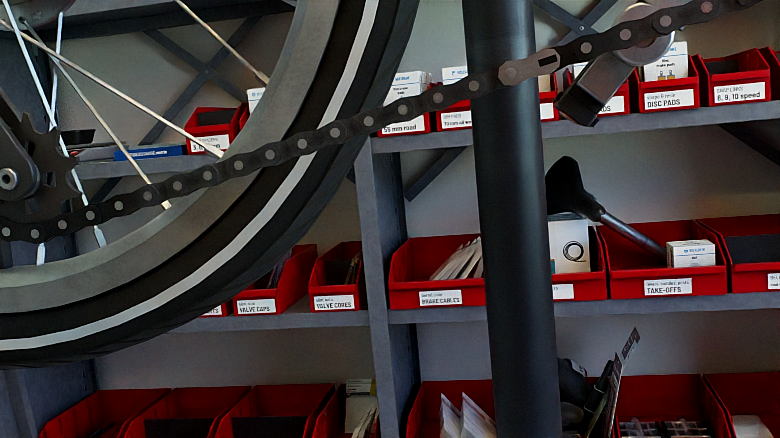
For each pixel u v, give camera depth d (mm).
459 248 1658
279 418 1744
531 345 694
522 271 685
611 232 1715
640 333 1786
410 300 1517
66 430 1878
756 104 1350
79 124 1983
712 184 1708
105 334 330
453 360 1881
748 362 1748
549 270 702
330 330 1932
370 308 1530
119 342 332
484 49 666
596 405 1653
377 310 1528
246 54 1871
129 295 326
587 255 1585
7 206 294
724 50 1664
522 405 702
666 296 1421
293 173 301
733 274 1397
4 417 1665
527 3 665
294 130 303
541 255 690
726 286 1398
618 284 1435
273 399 1936
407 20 293
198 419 1781
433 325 1878
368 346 1919
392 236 1730
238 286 320
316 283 1611
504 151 672
